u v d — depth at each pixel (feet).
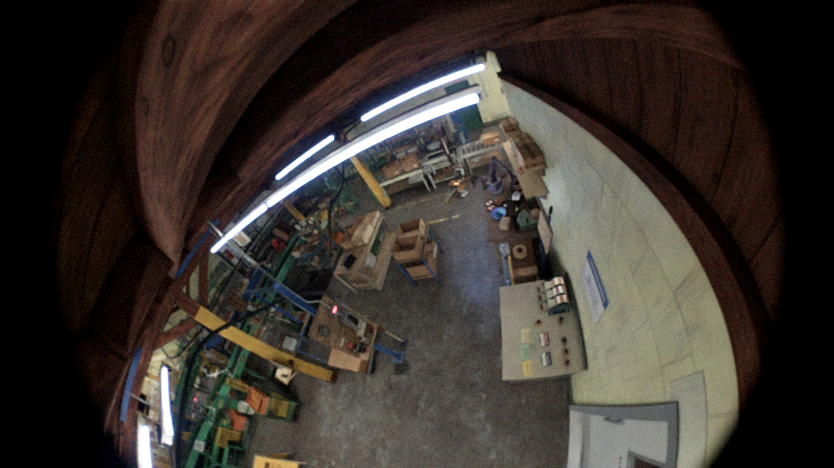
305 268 20.036
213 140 0.437
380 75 3.311
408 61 3.062
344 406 8.484
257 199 27.389
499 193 10.143
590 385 3.279
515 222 8.087
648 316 1.483
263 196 28.472
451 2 1.135
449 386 7.549
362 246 13.196
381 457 6.012
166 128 0.301
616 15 0.521
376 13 1.272
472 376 7.462
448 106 3.682
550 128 4.152
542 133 4.975
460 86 21.078
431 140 16.311
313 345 12.359
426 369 8.521
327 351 11.542
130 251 1.062
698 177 0.669
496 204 9.643
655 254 1.378
